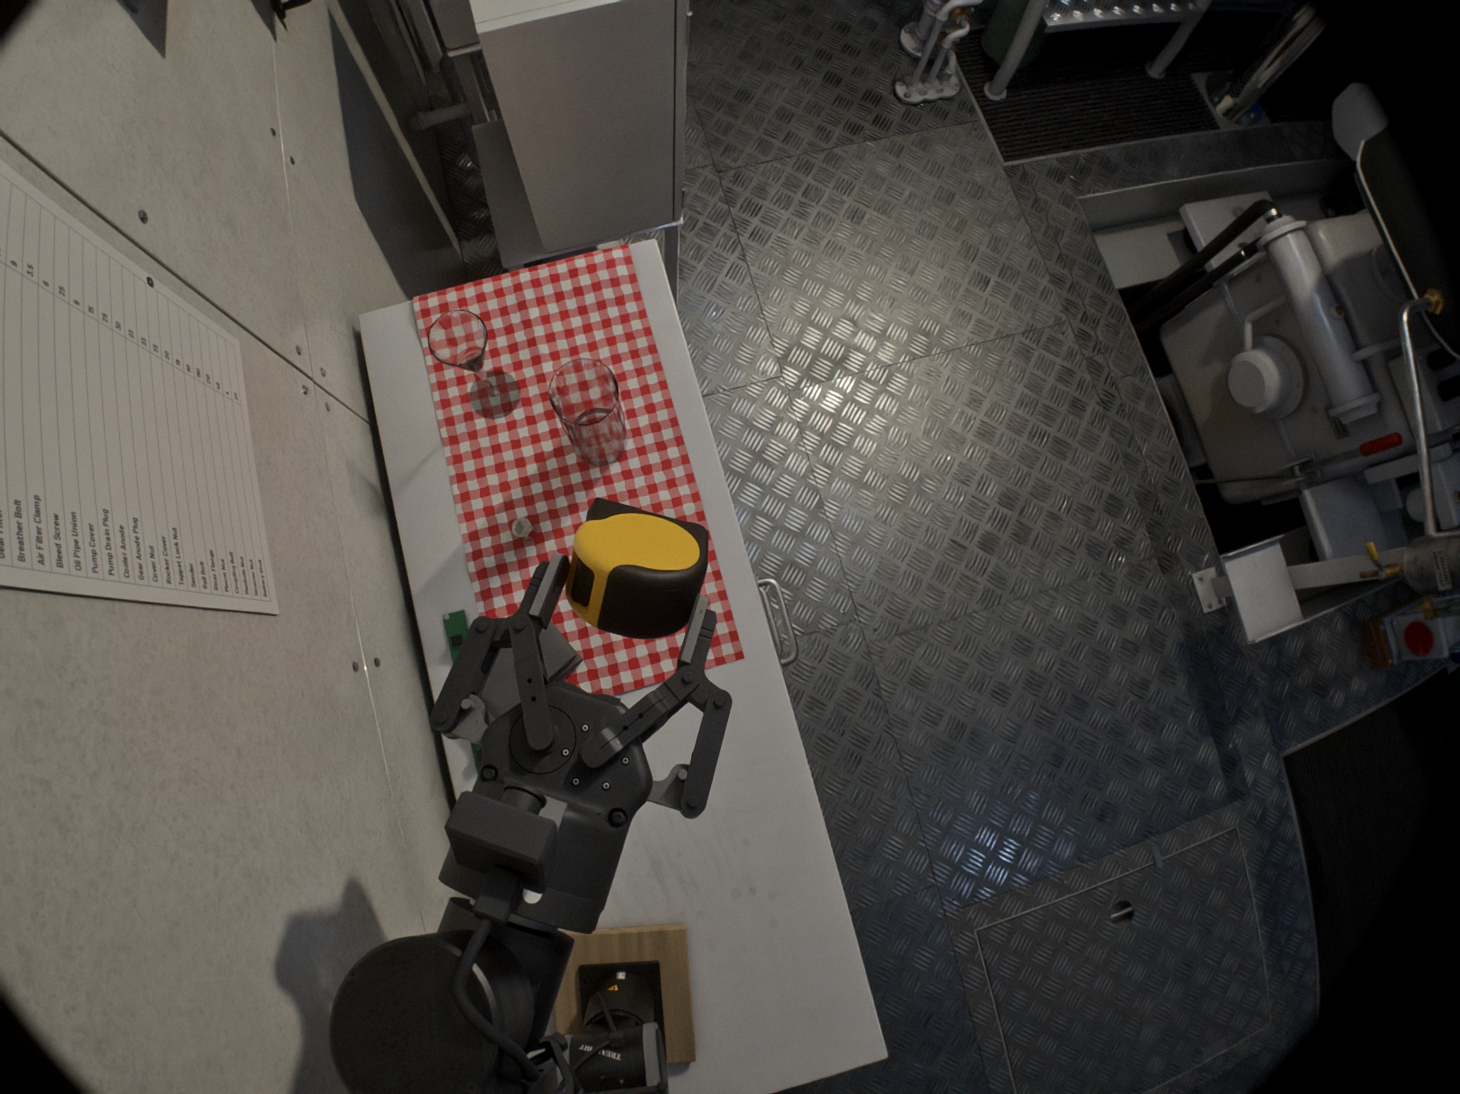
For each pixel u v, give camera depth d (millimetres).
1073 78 1946
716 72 1921
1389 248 1116
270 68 711
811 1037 671
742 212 1842
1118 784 1591
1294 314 1507
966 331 1785
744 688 732
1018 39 1716
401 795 614
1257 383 1675
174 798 333
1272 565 1420
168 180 464
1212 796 1583
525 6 808
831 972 682
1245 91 1835
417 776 662
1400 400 1389
